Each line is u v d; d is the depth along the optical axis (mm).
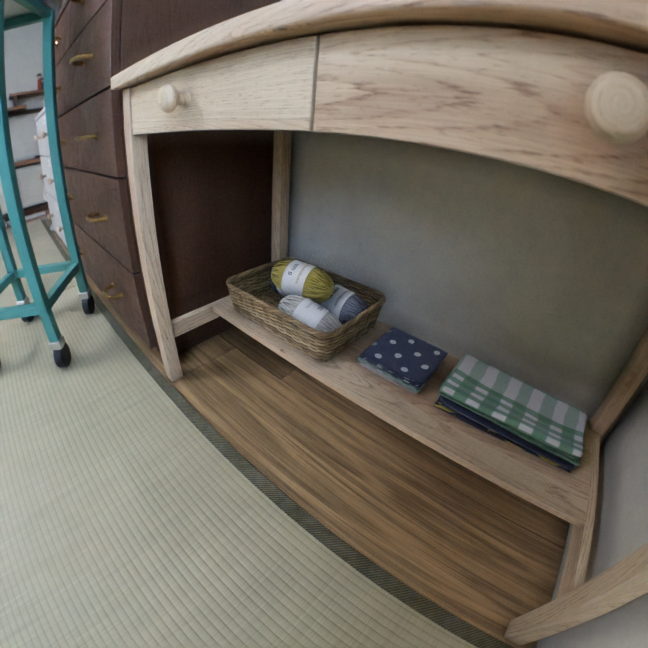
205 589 393
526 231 538
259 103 282
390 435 707
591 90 106
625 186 133
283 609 383
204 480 565
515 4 114
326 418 740
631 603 200
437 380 639
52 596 311
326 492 576
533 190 502
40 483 474
